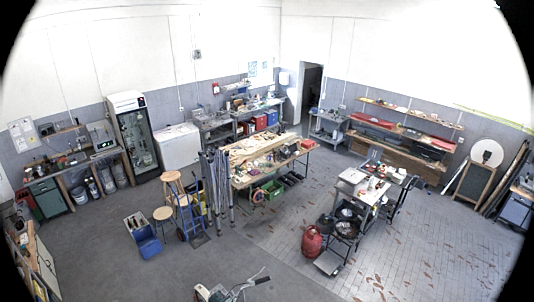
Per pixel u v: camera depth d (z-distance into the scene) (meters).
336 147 6.530
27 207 3.513
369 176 3.833
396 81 5.100
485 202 4.232
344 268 3.359
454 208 4.397
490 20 3.408
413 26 4.454
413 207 4.458
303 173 5.433
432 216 4.232
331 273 3.250
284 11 6.600
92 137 4.137
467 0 3.557
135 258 3.419
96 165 4.755
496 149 3.917
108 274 3.148
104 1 3.781
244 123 6.642
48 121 3.849
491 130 4.016
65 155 4.204
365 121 5.446
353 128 6.054
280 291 3.064
